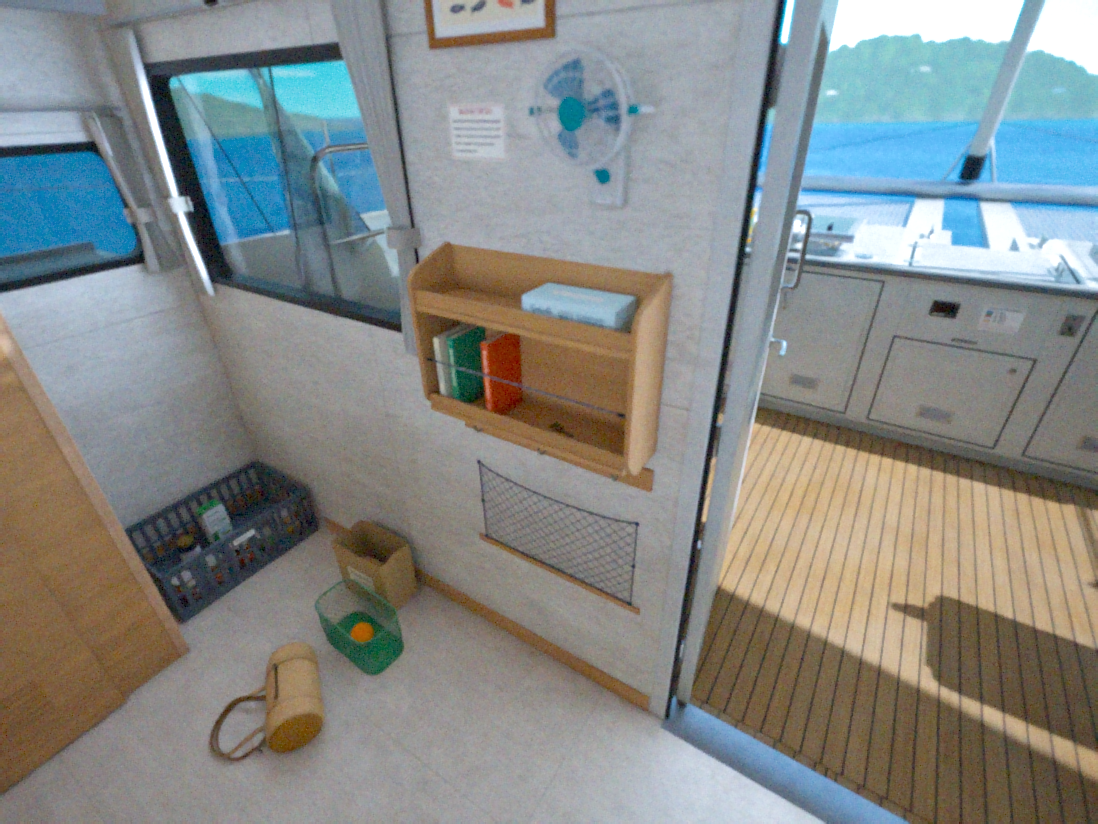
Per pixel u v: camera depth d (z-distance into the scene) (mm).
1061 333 2351
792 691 1730
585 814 1448
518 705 1713
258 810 1473
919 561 2197
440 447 1691
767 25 775
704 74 849
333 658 1873
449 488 1764
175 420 2213
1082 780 1490
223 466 2438
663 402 1160
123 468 2098
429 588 2134
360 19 1119
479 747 1604
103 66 1743
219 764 1578
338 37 1162
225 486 2471
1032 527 2353
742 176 879
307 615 2033
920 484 2627
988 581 2100
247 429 2476
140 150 1881
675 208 966
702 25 823
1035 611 1975
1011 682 1740
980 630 1910
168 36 1546
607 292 1096
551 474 1459
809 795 1472
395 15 1108
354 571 2017
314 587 2151
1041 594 2041
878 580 2115
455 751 1596
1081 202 5018
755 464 2797
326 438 2087
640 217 1009
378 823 1440
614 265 1082
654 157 947
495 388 1270
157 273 2022
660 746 1596
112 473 2071
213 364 2283
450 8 1029
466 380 1342
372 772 1551
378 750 1603
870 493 2576
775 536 2338
